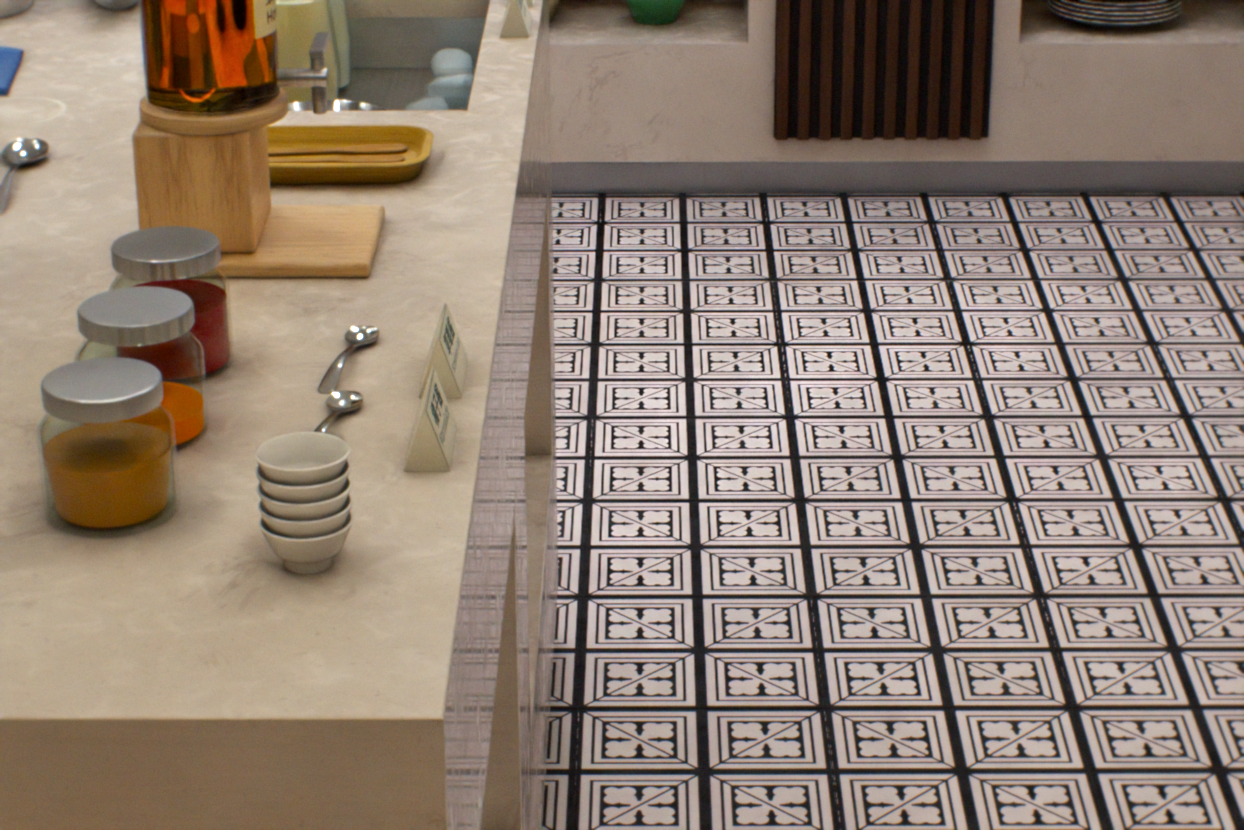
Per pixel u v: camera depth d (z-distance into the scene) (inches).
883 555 148.36
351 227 91.13
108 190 96.59
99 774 62.50
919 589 144.59
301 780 62.53
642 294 185.40
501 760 98.47
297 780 62.54
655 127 201.91
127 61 111.93
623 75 200.38
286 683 63.37
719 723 131.58
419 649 64.88
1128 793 125.43
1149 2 200.64
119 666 64.16
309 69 88.45
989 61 199.58
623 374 172.29
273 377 80.53
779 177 204.60
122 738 62.13
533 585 118.88
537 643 114.05
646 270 189.73
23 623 66.18
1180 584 144.96
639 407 167.39
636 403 167.97
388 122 103.92
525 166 103.27
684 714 132.40
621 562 147.72
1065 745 129.48
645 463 159.70
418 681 63.43
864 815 123.80
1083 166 204.13
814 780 126.65
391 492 73.06
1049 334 178.28
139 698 62.73
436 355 78.50
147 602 67.18
